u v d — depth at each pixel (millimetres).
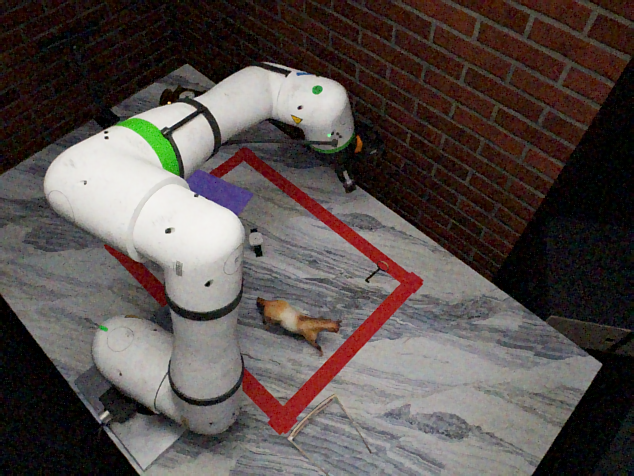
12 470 1665
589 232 1507
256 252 1288
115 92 2164
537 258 1540
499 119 1255
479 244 1625
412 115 1469
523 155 1272
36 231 1358
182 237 591
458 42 1197
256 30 1753
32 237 1348
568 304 1374
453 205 1595
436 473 1037
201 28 2011
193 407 816
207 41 2043
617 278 1420
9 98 1821
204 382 774
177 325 701
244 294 1261
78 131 1568
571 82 1057
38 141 2019
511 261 1940
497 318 1232
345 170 1127
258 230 1368
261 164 1498
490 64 1172
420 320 1227
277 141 933
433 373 1155
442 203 1628
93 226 628
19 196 1424
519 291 2064
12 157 1972
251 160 1506
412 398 1123
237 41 1884
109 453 1702
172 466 1038
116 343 905
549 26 1015
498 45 1126
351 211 1406
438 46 1246
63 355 1167
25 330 1945
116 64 2084
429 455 1056
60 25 1805
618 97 1257
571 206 2310
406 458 1053
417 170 1613
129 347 901
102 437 1731
